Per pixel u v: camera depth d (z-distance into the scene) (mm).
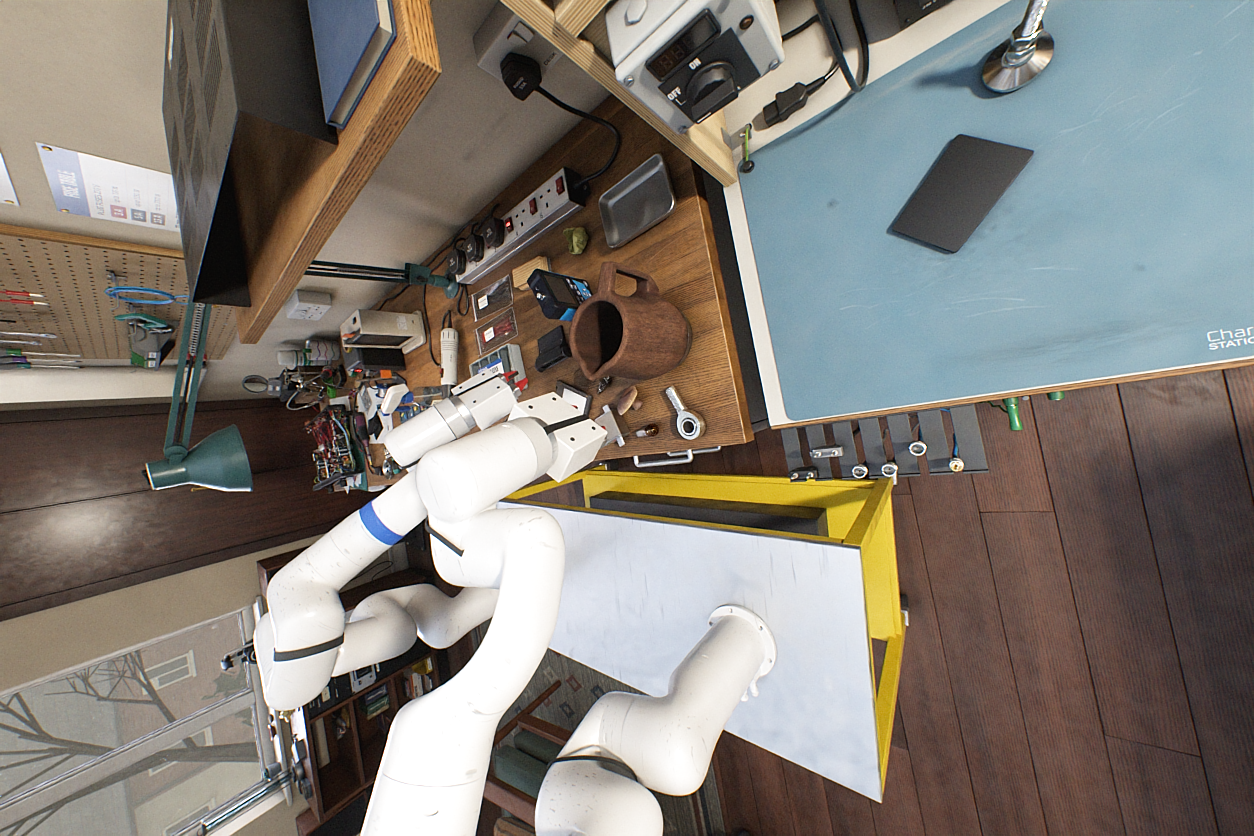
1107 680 889
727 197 591
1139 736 867
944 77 430
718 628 695
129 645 2127
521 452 422
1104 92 364
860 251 492
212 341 1422
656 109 346
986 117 413
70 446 1960
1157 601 834
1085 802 928
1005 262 413
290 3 327
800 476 534
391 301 1325
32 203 713
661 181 642
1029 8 342
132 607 2154
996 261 418
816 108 509
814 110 511
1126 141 358
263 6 312
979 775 1046
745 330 739
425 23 266
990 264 421
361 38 266
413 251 1112
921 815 1137
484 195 925
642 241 690
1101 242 373
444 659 2898
